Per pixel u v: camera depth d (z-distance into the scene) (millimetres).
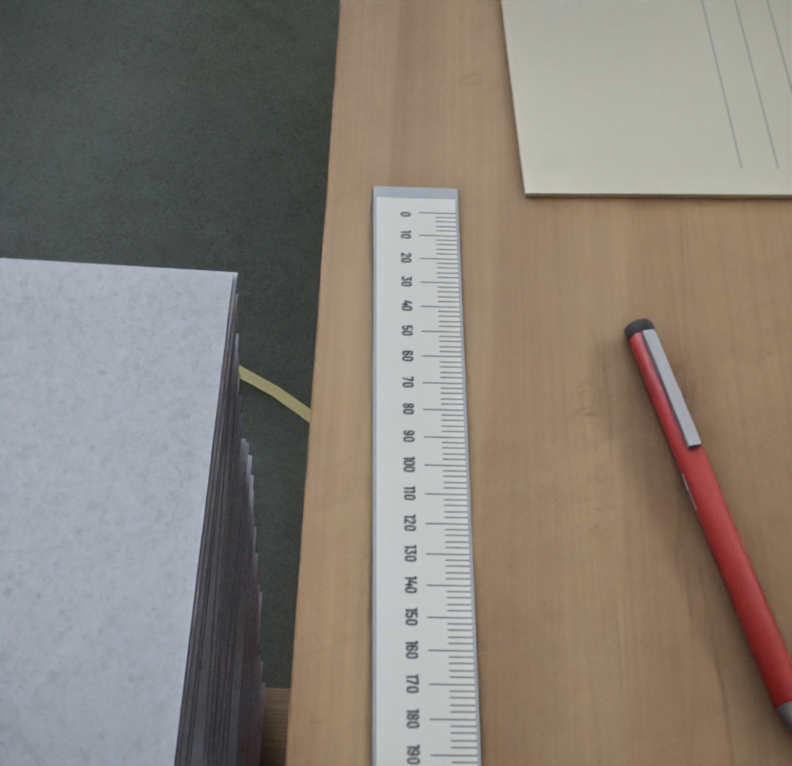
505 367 432
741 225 469
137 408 560
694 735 370
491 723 369
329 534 397
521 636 383
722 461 417
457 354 432
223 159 1538
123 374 569
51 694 493
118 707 492
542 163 477
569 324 442
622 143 484
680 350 439
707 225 468
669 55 509
